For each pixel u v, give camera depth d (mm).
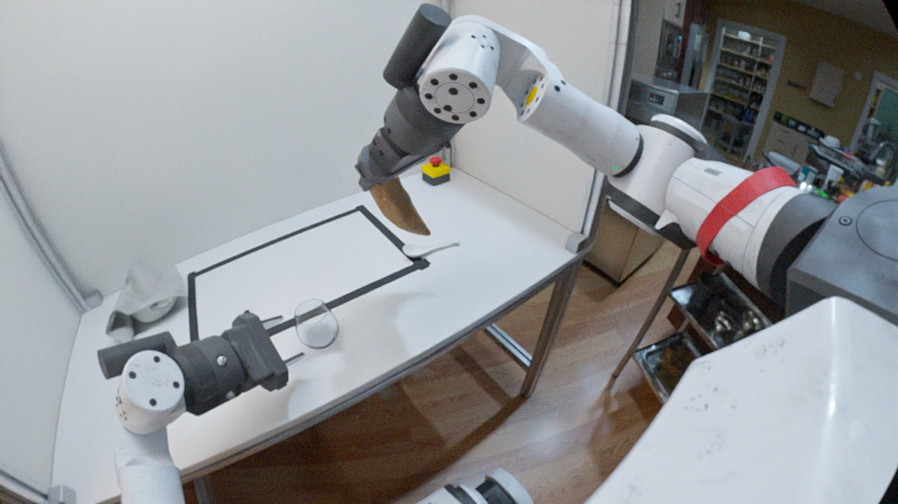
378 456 1086
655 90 1158
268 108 742
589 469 996
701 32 2617
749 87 4130
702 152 268
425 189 1048
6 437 196
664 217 304
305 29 687
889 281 62
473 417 1221
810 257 106
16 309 330
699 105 1313
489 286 691
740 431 55
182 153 652
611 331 1533
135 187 603
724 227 211
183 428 403
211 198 756
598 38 563
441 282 704
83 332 531
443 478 1018
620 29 491
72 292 546
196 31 530
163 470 198
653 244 1849
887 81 1457
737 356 82
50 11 280
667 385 1043
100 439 344
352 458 1073
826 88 2211
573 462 1029
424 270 736
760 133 3386
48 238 470
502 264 748
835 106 2258
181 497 201
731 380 74
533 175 893
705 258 254
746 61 3989
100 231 576
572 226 844
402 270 737
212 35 559
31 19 256
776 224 157
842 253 91
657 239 1863
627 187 332
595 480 957
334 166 948
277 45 669
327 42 740
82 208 522
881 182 400
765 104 3151
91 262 584
